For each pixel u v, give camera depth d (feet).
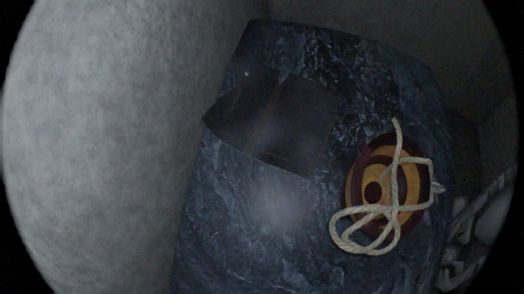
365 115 1.426
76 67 0.418
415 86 1.519
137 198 0.981
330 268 0.993
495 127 1.729
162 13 0.858
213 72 1.835
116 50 0.633
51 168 0.328
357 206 0.719
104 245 0.605
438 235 0.869
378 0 2.360
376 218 0.913
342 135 1.375
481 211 1.761
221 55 1.919
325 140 1.362
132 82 0.823
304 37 1.825
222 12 1.630
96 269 0.456
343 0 2.746
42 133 0.276
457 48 1.965
